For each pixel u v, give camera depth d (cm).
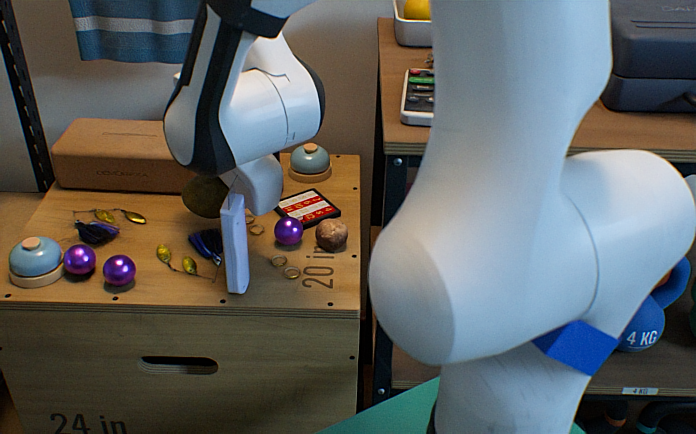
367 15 118.0
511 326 43.5
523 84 41.6
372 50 121.5
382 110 87.3
